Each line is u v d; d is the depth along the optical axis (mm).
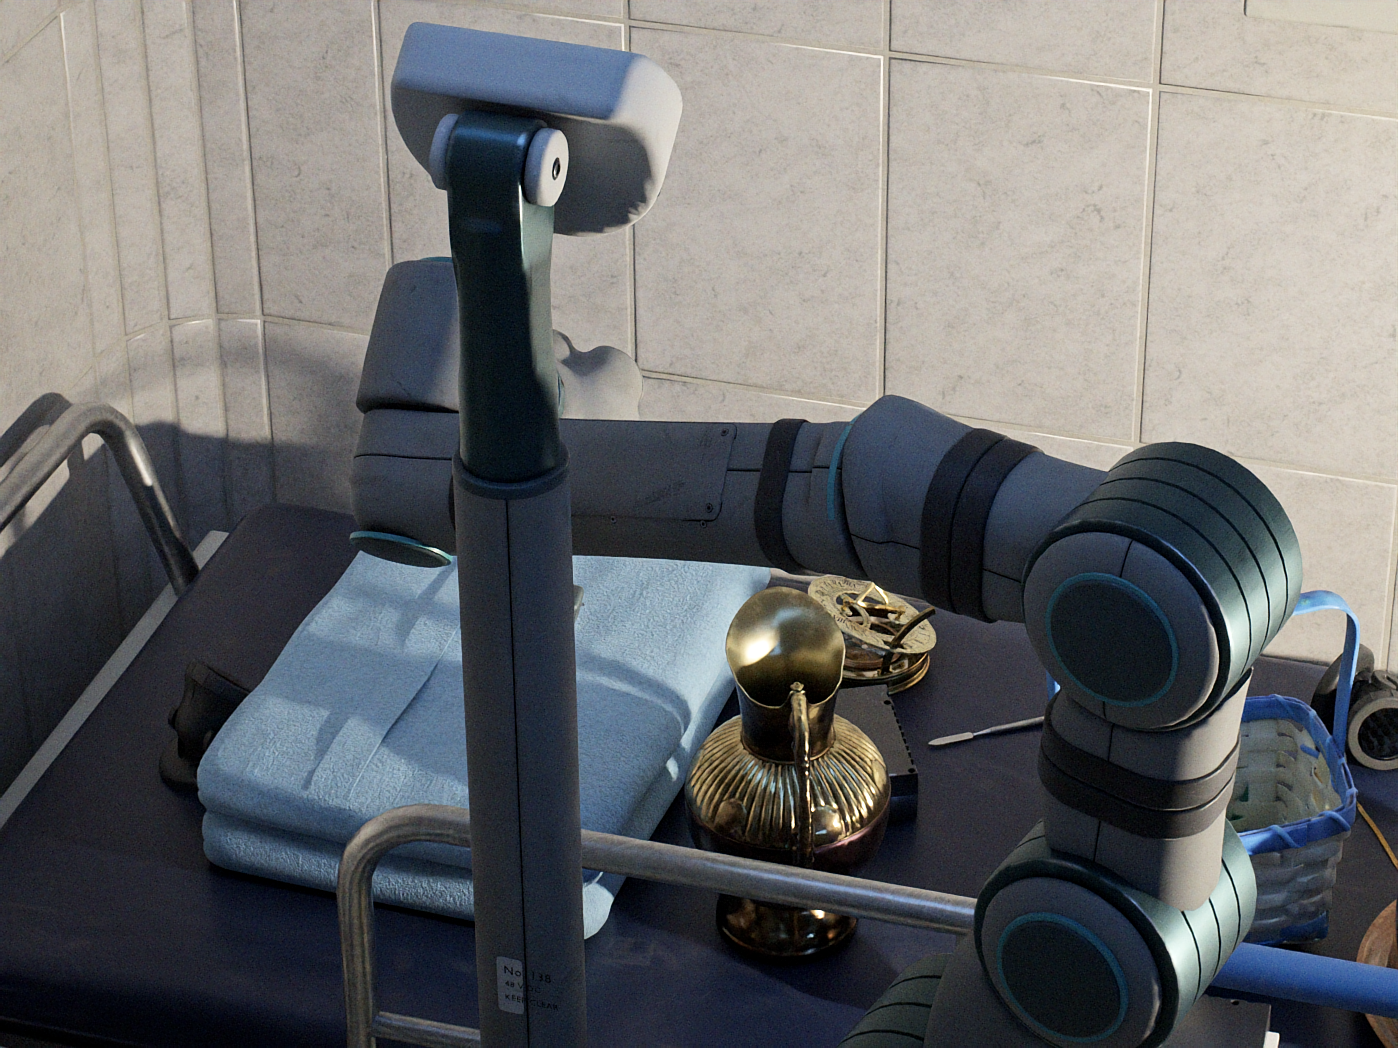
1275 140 2510
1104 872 1562
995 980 1607
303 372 2826
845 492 1559
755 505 1593
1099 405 2645
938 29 2541
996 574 1537
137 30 2687
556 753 1585
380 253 2755
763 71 2594
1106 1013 1568
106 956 2261
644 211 1511
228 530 2906
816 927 2255
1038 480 1534
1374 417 2588
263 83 2714
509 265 1469
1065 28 2514
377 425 1735
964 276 2626
